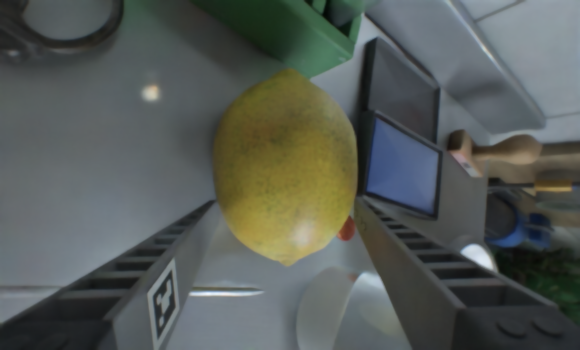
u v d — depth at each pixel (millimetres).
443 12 240
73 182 129
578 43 255
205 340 158
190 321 154
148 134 149
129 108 145
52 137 126
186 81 162
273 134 120
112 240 136
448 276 79
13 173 118
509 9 240
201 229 122
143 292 72
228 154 126
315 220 125
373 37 265
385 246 105
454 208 330
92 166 134
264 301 181
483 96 330
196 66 166
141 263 85
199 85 166
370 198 222
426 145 287
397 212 267
